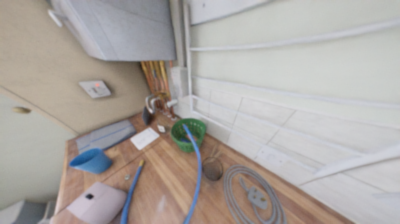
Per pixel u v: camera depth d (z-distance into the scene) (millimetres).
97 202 265
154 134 573
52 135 776
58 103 480
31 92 431
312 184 326
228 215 291
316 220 298
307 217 301
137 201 317
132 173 388
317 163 288
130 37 303
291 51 218
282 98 264
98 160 363
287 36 213
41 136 748
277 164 361
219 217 287
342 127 227
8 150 700
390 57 172
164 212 295
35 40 403
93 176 385
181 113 709
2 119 646
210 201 315
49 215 877
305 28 197
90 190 280
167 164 417
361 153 210
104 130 580
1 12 366
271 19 217
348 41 181
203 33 325
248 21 240
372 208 273
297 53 214
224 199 320
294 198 332
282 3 201
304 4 189
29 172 790
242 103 347
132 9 288
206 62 367
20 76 409
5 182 752
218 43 307
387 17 163
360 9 168
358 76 189
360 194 271
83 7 234
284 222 284
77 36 383
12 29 379
